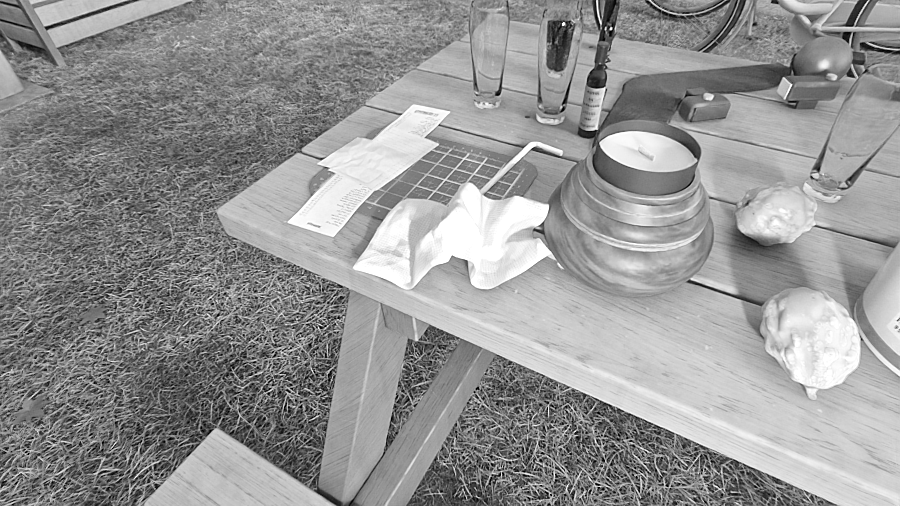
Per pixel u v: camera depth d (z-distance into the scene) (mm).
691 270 415
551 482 1029
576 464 1061
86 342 1326
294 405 1178
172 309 1406
